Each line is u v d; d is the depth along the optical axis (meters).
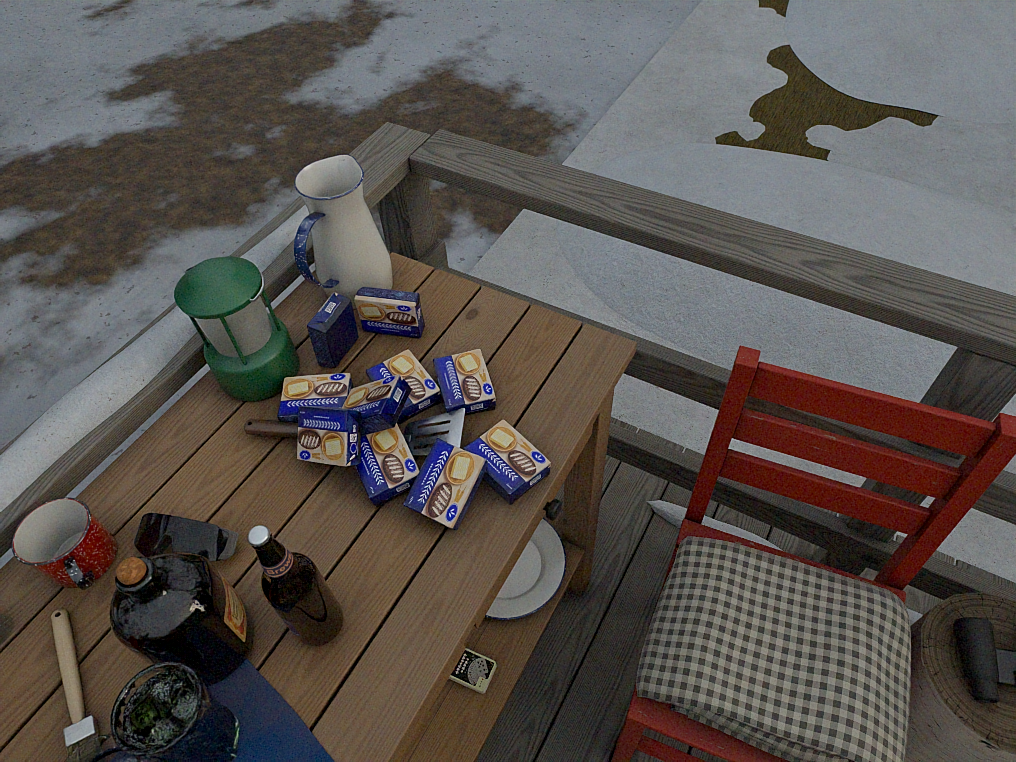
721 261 1.184
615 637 1.696
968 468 1.087
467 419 1.031
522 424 1.021
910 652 1.185
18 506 0.920
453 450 0.925
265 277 1.180
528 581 1.508
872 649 1.136
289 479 0.977
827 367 2.110
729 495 1.618
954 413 1.044
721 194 2.476
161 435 1.033
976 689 1.166
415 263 1.248
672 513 1.873
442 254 1.665
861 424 1.110
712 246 1.188
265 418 1.045
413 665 0.814
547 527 1.565
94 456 0.986
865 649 1.133
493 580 0.875
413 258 1.614
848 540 1.516
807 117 3.076
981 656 1.175
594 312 2.381
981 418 1.148
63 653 0.821
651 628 1.251
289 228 1.238
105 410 1.003
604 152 2.962
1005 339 1.036
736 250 1.179
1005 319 1.061
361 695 0.795
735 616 1.199
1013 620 1.258
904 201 2.362
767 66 3.359
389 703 0.789
